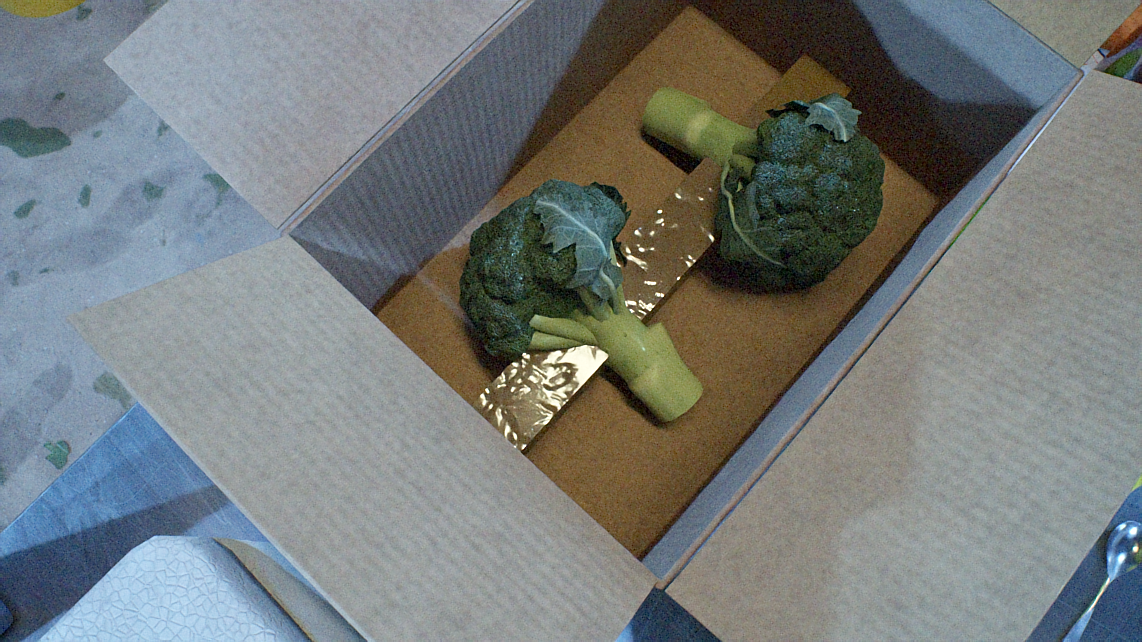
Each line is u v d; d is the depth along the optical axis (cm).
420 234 62.5
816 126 58.1
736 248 59.3
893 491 40.1
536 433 60.2
